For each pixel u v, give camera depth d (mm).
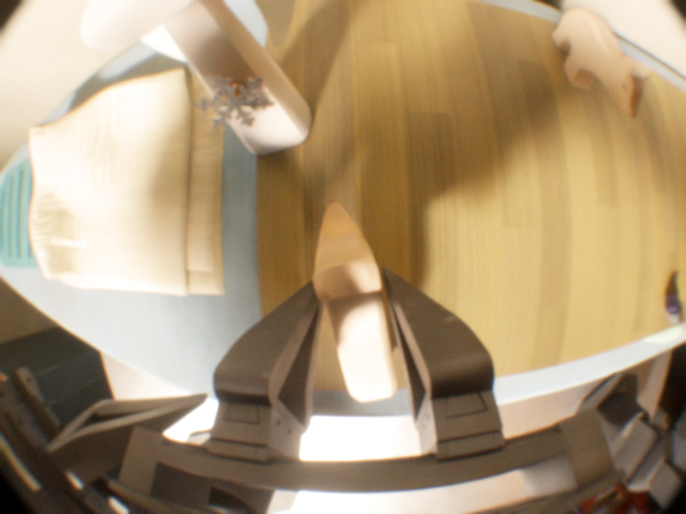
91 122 146
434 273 172
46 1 98
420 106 167
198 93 172
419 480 52
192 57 74
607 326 168
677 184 155
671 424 1017
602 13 167
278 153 172
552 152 163
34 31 125
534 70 160
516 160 165
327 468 59
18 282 195
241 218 177
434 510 332
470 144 166
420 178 169
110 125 156
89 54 227
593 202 164
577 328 169
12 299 583
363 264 103
